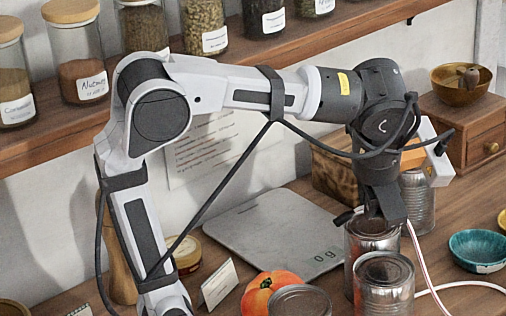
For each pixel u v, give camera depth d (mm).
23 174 1232
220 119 1411
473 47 1761
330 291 1299
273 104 936
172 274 996
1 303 1135
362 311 1153
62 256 1320
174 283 1002
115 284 1289
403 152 1105
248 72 943
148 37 1142
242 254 1357
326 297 1113
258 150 1487
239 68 948
